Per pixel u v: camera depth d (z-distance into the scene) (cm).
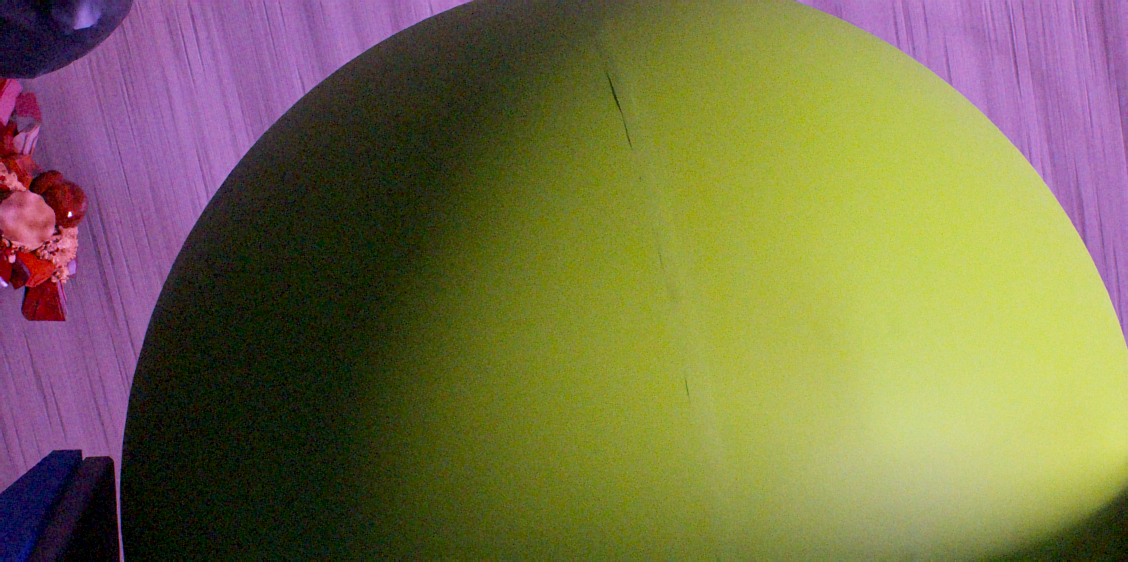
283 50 44.5
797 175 16.9
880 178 17.1
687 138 16.9
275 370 17.0
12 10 32.7
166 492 17.6
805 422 16.3
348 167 17.4
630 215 16.6
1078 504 17.3
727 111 17.1
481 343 16.4
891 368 16.5
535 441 16.2
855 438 16.4
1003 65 43.4
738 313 16.4
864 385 16.5
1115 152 43.7
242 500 17.0
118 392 47.0
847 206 16.9
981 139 18.1
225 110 45.0
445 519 16.3
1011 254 17.4
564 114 17.1
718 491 16.2
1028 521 16.9
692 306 16.4
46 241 44.2
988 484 16.7
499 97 17.3
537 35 17.7
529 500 16.2
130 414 18.5
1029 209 17.9
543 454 16.2
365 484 16.5
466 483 16.3
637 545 16.1
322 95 18.4
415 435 16.4
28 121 45.4
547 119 17.1
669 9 17.9
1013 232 17.6
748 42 17.7
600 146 16.9
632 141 16.9
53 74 45.0
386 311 16.7
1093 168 43.9
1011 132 43.8
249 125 45.0
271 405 16.9
